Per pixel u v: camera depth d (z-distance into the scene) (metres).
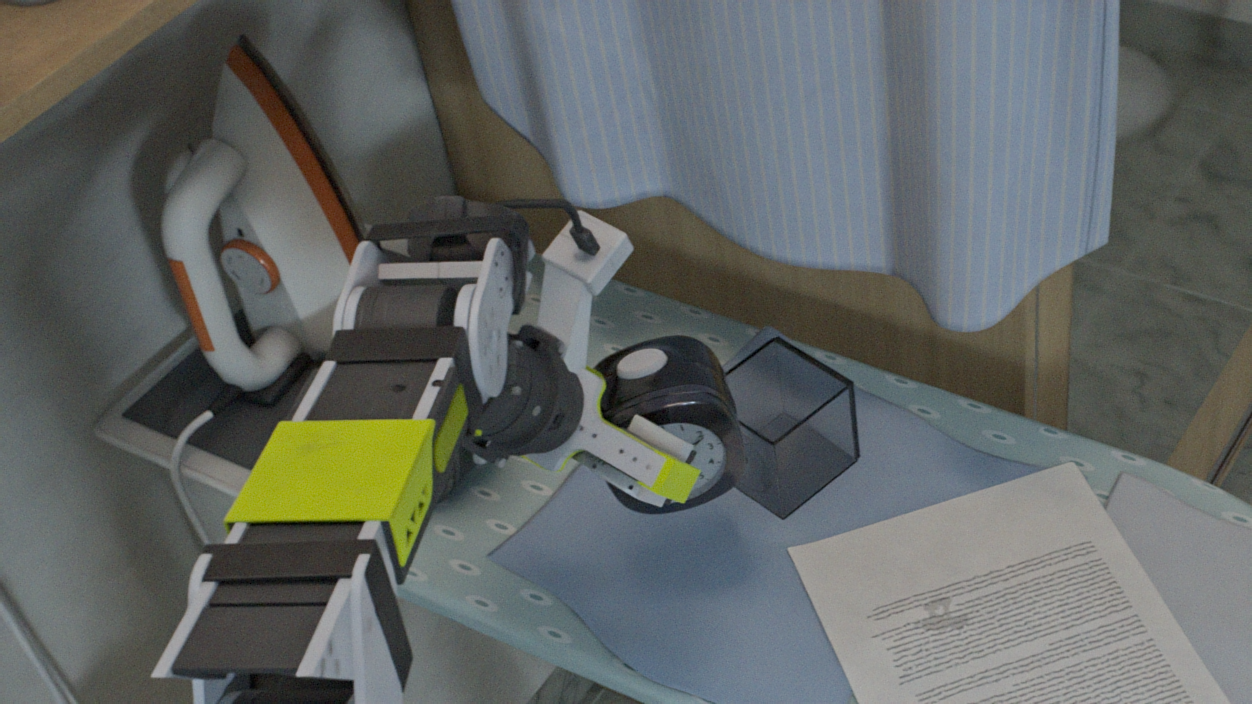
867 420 1.324
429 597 1.244
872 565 1.230
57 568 1.440
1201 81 1.686
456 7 1.231
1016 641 1.180
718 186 1.213
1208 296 1.990
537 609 1.224
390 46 1.577
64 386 1.384
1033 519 1.250
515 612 1.223
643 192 1.272
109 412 1.399
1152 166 1.640
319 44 1.500
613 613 1.216
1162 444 2.033
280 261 1.345
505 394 0.937
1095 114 1.039
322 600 0.693
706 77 1.141
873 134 1.128
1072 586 1.208
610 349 1.395
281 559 0.706
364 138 1.587
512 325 1.421
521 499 1.294
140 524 1.505
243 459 1.351
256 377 1.369
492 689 2.094
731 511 1.273
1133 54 1.487
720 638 1.197
